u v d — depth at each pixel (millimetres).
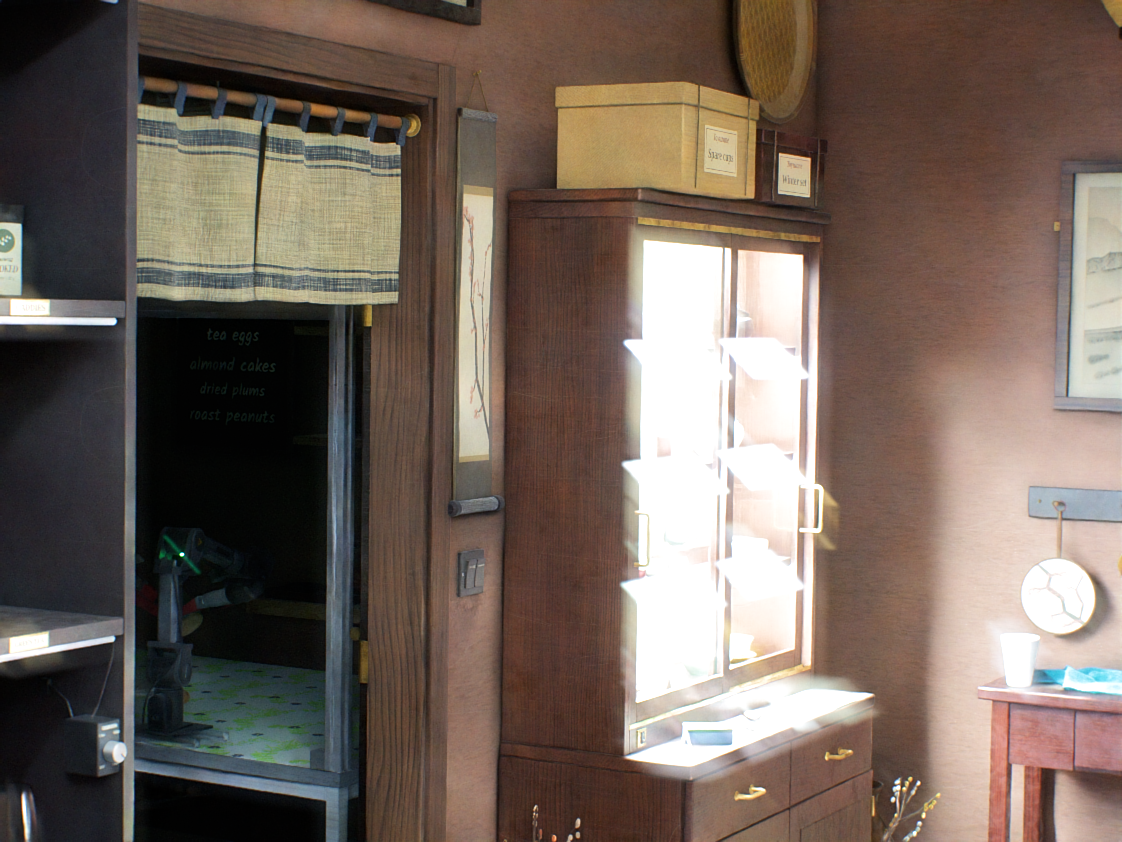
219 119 3476
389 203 3935
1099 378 5180
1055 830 5283
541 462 4183
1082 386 5202
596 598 4133
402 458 4003
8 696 2940
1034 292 5261
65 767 2837
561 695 4179
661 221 4167
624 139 4119
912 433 5428
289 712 5048
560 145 4183
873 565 5492
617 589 4110
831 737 4643
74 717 2843
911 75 5396
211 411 6496
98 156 2827
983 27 5300
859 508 5506
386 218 3933
